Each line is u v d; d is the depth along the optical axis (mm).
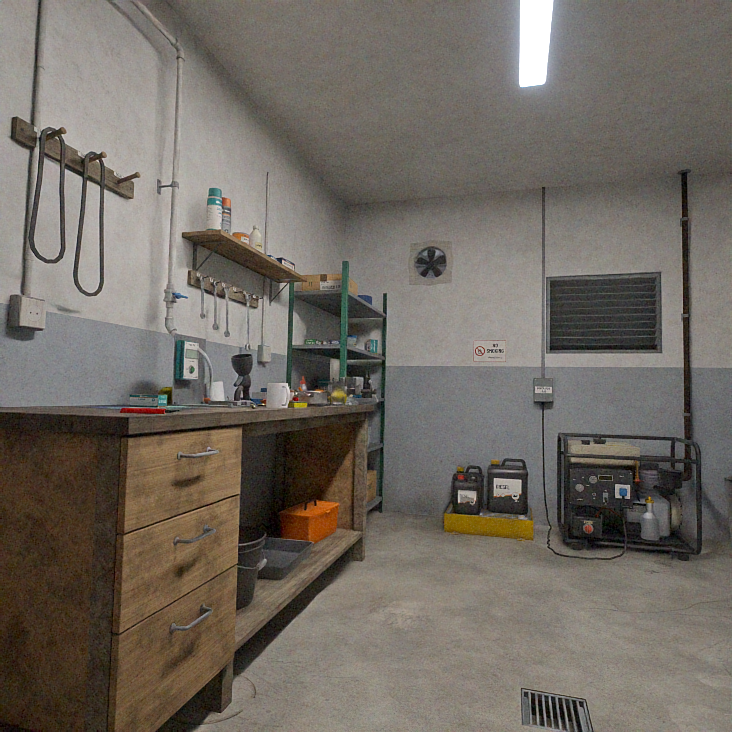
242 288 2768
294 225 3412
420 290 4210
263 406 2091
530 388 3923
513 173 3738
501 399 3978
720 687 1715
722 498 3527
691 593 2547
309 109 2952
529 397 3921
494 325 4026
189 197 2315
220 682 1523
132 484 1128
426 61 2505
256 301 2877
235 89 2687
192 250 2338
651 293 3763
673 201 3721
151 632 1190
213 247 2414
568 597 2461
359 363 4321
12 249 1503
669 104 2823
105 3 1836
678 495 3603
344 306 3212
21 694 1186
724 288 3597
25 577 1203
